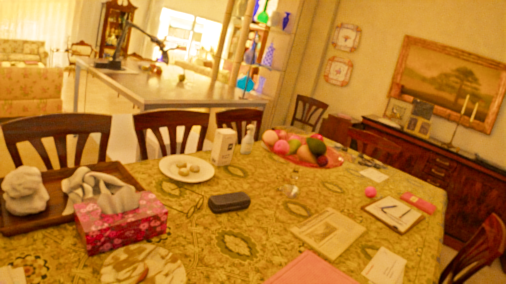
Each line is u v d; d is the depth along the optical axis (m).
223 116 1.718
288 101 3.841
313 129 3.535
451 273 1.095
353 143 3.330
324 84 3.640
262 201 1.049
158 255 0.620
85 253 0.555
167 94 1.741
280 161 1.507
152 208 0.691
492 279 1.882
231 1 2.772
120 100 4.323
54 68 2.596
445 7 2.579
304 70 3.699
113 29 6.054
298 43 3.493
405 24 2.896
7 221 0.522
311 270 0.727
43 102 2.568
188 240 0.728
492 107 2.366
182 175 1.055
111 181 0.808
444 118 2.736
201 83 2.492
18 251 0.467
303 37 3.531
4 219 0.522
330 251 0.819
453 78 2.614
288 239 0.854
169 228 0.753
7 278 0.385
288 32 3.343
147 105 1.529
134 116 1.225
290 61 3.506
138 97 1.527
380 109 3.200
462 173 2.283
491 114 2.377
